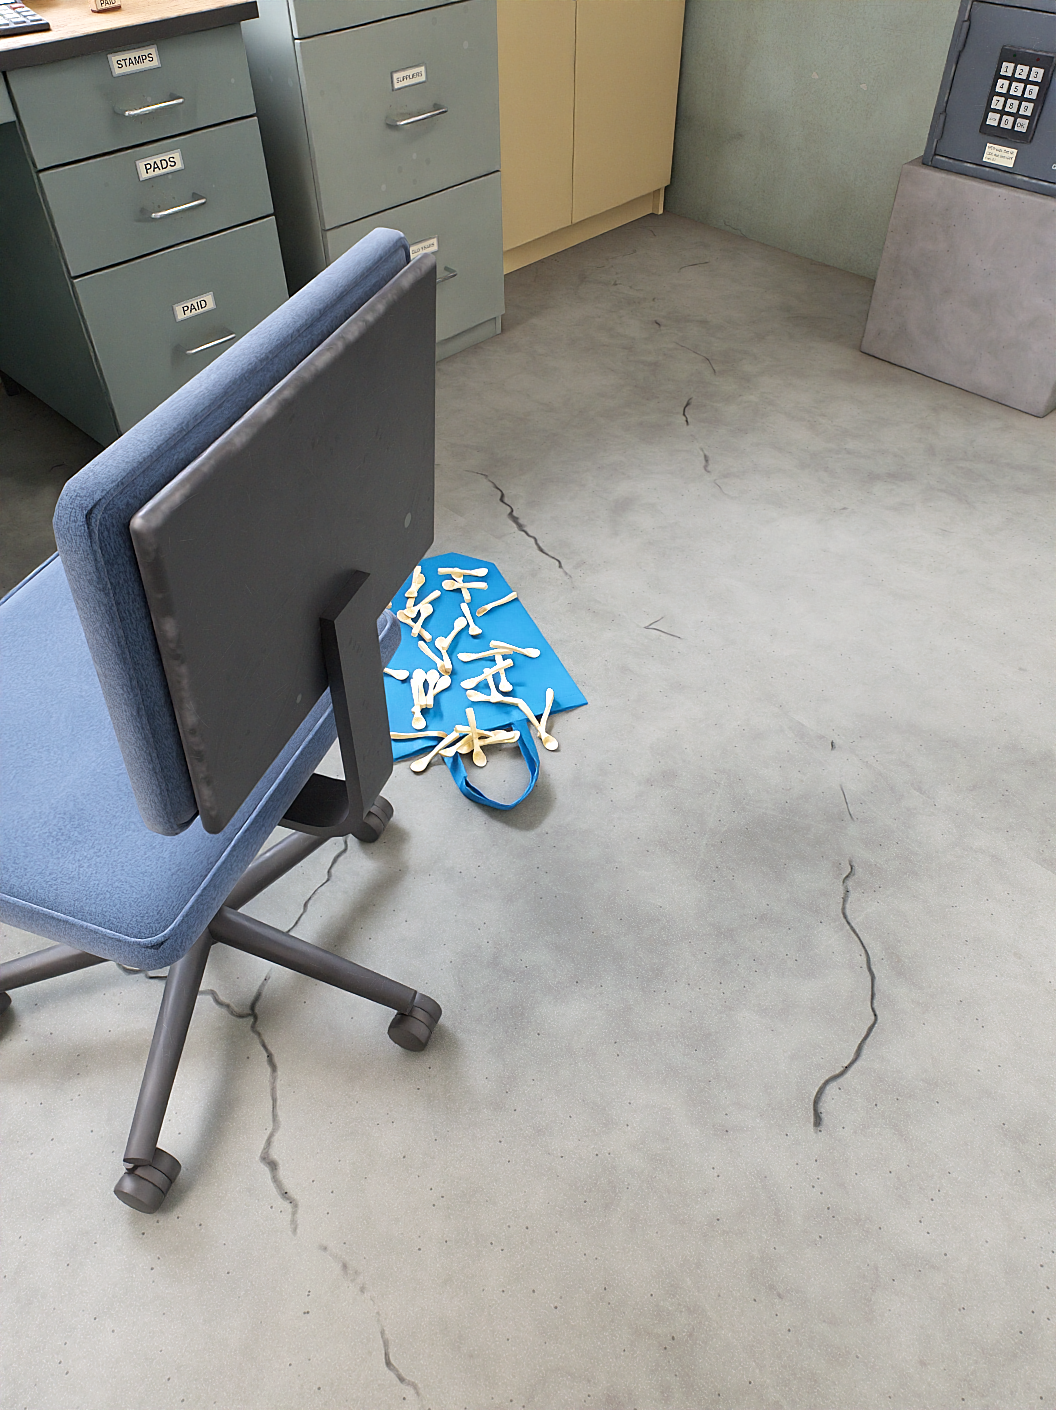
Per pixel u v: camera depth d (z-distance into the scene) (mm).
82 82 1663
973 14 1985
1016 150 2042
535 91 2522
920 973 1312
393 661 1712
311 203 2053
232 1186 1141
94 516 549
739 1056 1237
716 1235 1099
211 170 1871
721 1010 1279
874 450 2165
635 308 2648
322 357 676
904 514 2004
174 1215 1121
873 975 1310
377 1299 1062
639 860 1438
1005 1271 1075
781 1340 1033
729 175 2893
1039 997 1287
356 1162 1156
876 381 2367
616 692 1672
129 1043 1260
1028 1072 1221
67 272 1798
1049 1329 1039
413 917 1378
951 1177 1139
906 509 2016
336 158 2007
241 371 641
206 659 644
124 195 1789
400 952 1341
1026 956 1327
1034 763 1555
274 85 1955
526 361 2459
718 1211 1116
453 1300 1060
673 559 1916
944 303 2264
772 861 1434
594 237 2968
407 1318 1049
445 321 2396
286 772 954
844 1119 1184
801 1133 1173
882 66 2473
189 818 744
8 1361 1031
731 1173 1143
